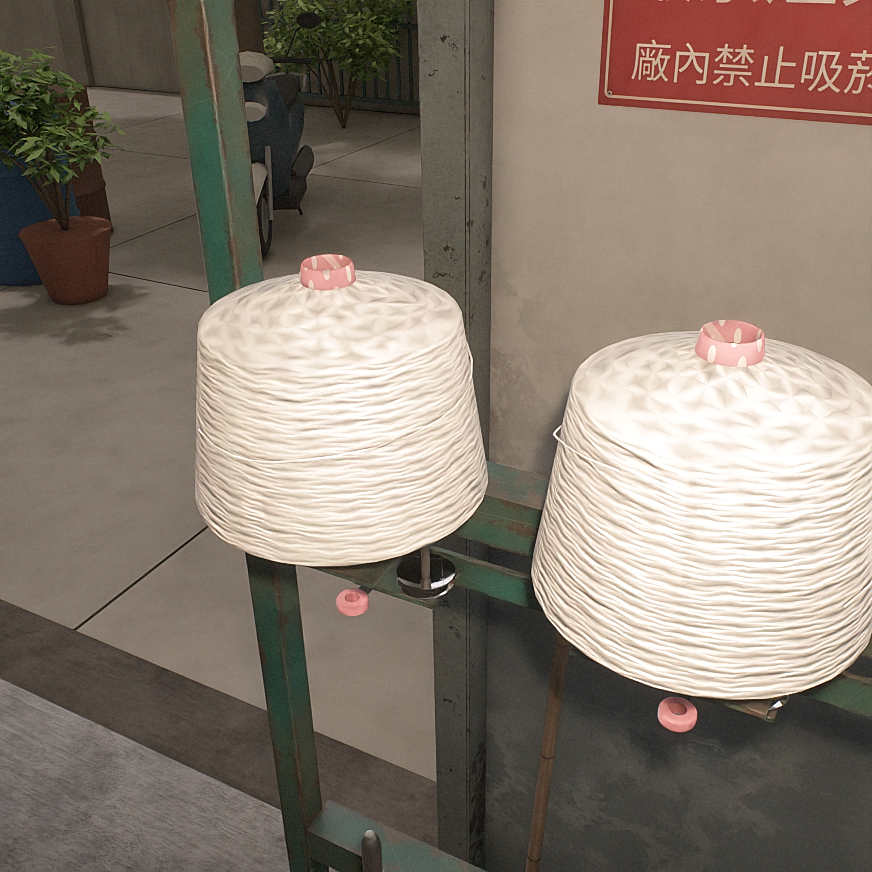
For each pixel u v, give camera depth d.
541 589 0.483
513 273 1.324
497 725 1.751
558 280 1.296
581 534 0.442
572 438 0.445
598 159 1.196
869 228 1.083
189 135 0.622
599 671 1.573
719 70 1.082
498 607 1.619
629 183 1.191
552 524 0.468
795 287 1.151
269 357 0.486
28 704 2.508
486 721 1.760
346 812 0.946
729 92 1.087
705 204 1.158
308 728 0.890
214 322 0.524
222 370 0.498
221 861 2.088
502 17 1.175
